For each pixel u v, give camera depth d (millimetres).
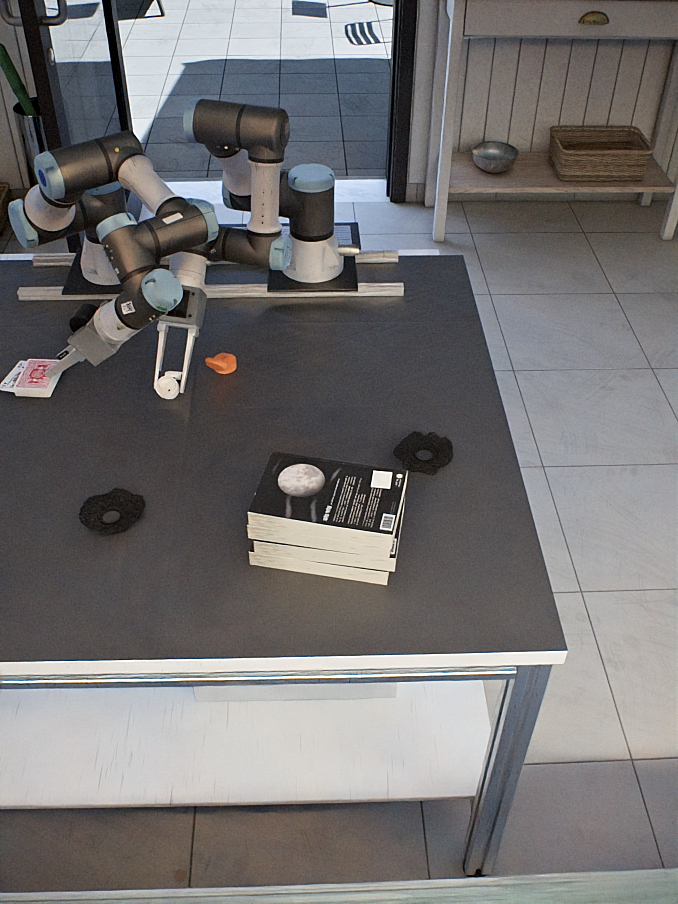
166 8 5774
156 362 1648
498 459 1460
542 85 3440
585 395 2788
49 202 1530
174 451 1468
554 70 3403
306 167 1733
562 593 2203
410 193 3721
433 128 3491
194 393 1581
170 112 4454
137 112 4454
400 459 1433
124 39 5302
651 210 3718
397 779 1585
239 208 1777
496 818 1525
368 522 1203
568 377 2856
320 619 1218
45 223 1614
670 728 1927
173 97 4605
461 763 1609
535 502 2437
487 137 3572
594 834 1751
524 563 1295
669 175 3709
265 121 1487
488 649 1183
